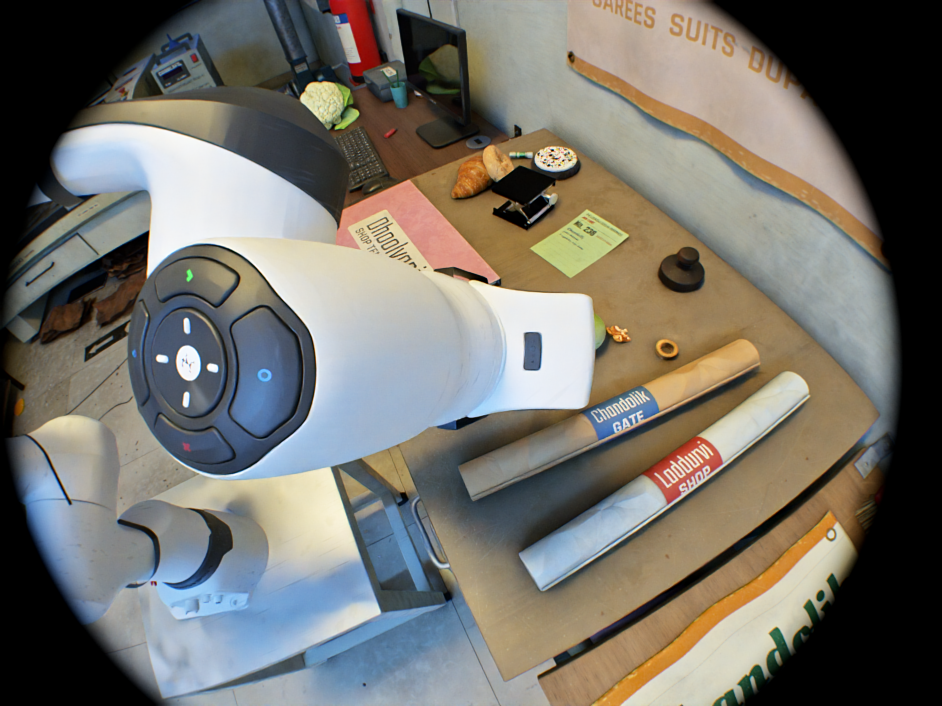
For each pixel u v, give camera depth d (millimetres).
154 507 486
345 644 982
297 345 101
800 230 507
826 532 468
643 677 431
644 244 692
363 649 1142
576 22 682
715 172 599
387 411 128
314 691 1091
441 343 148
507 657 409
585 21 659
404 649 1128
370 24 1451
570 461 514
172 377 108
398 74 1385
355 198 1093
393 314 126
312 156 177
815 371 517
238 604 607
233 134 156
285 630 586
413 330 134
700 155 610
